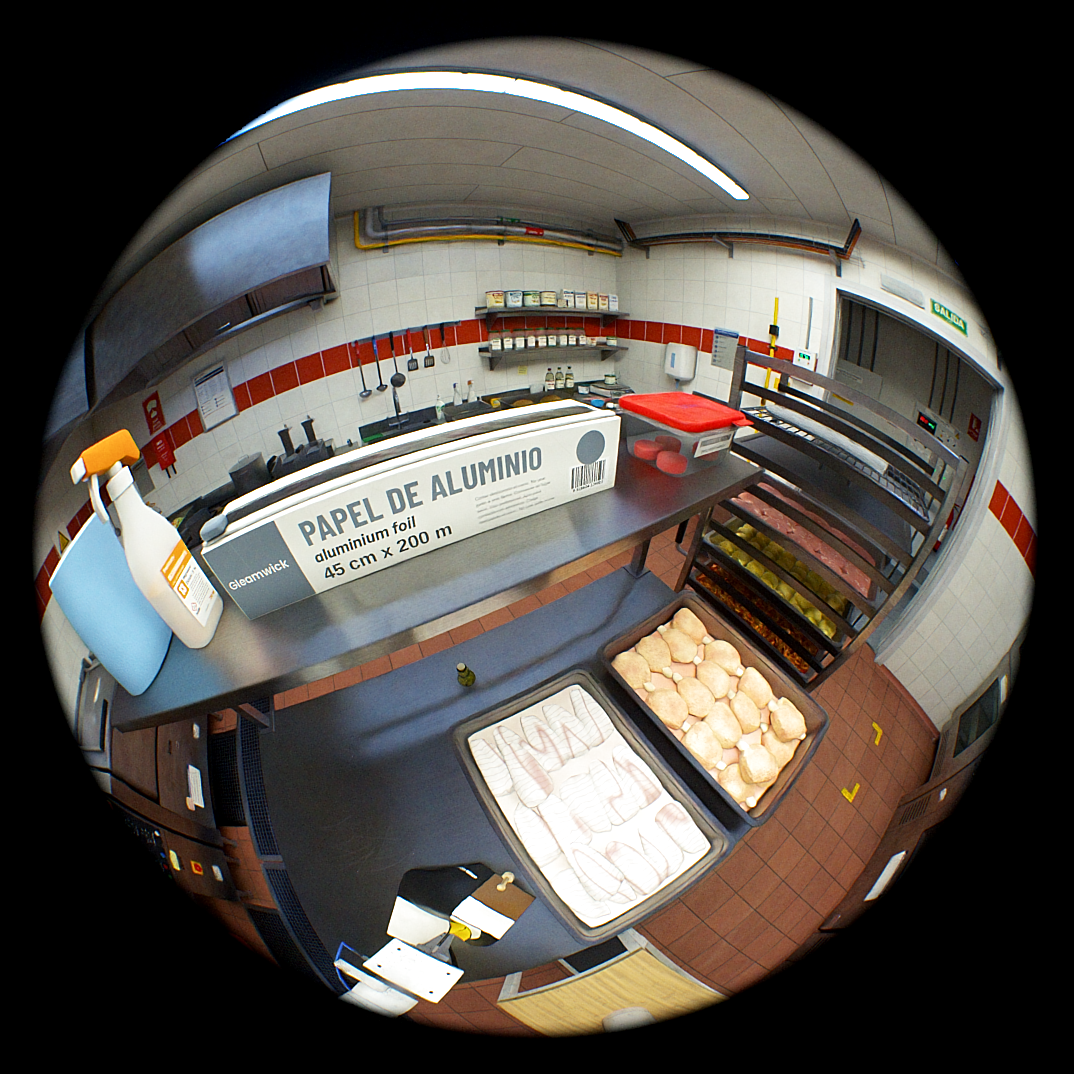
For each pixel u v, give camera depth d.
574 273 2.047
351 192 0.725
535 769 0.445
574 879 0.286
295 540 0.230
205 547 0.179
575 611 0.790
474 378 2.248
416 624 0.245
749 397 1.739
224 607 0.244
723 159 0.419
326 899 0.181
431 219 1.261
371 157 0.462
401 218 1.208
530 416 0.344
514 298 1.831
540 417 0.340
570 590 2.027
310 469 0.283
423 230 1.289
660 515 0.356
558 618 0.774
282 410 1.592
